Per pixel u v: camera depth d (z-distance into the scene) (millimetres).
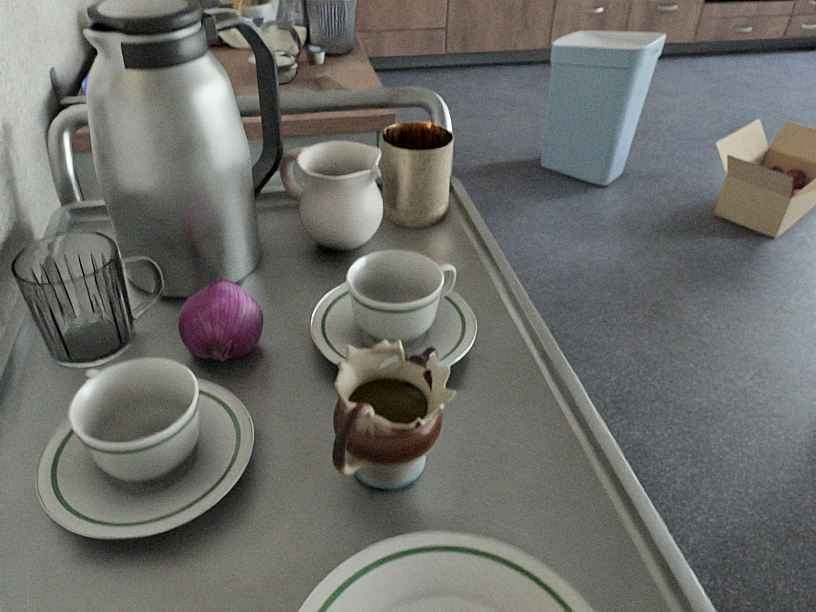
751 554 1402
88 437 427
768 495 1522
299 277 688
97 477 475
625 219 2501
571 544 449
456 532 432
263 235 751
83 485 465
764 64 3990
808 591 1339
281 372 576
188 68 560
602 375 1826
